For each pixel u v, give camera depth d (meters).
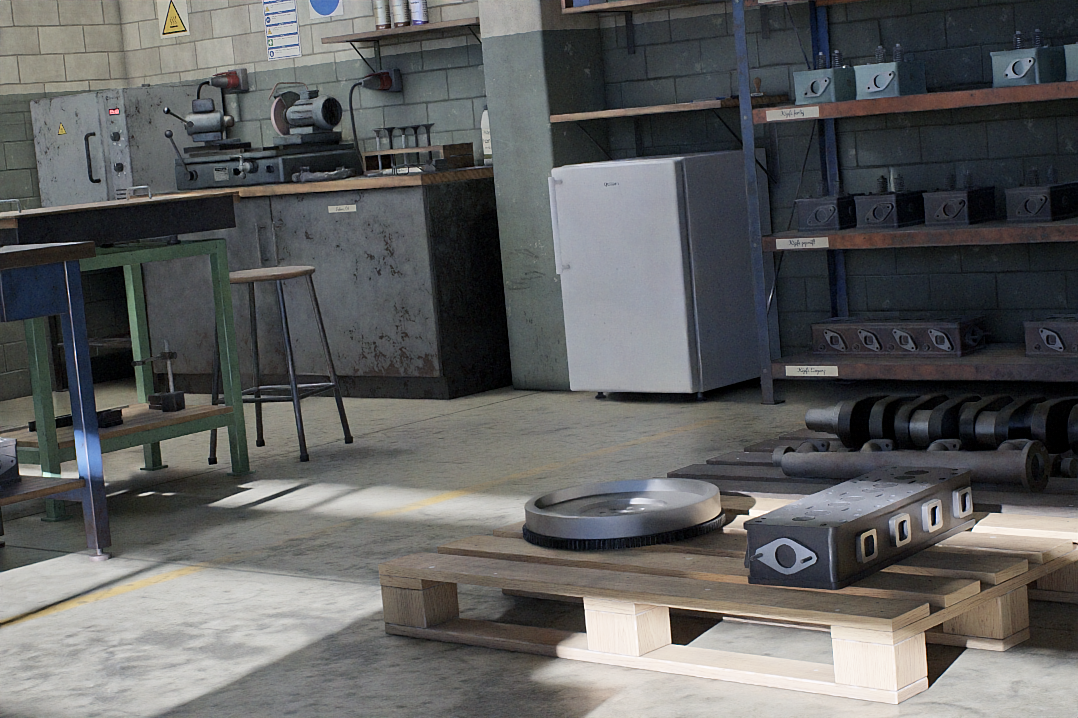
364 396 8.023
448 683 3.741
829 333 6.857
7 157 9.063
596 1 7.388
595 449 6.260
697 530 4.117
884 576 3.648
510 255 7.749
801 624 3.905
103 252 6.425
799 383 7.330
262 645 4.154
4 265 4.932
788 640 3.831
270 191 8.096
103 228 5.935
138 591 4.783
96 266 5.942
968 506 3.974
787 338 7.425
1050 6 6.600
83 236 5.881
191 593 4.709
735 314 7.210
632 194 7.056
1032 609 3.898
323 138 8.500
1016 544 3.809
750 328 7.281
